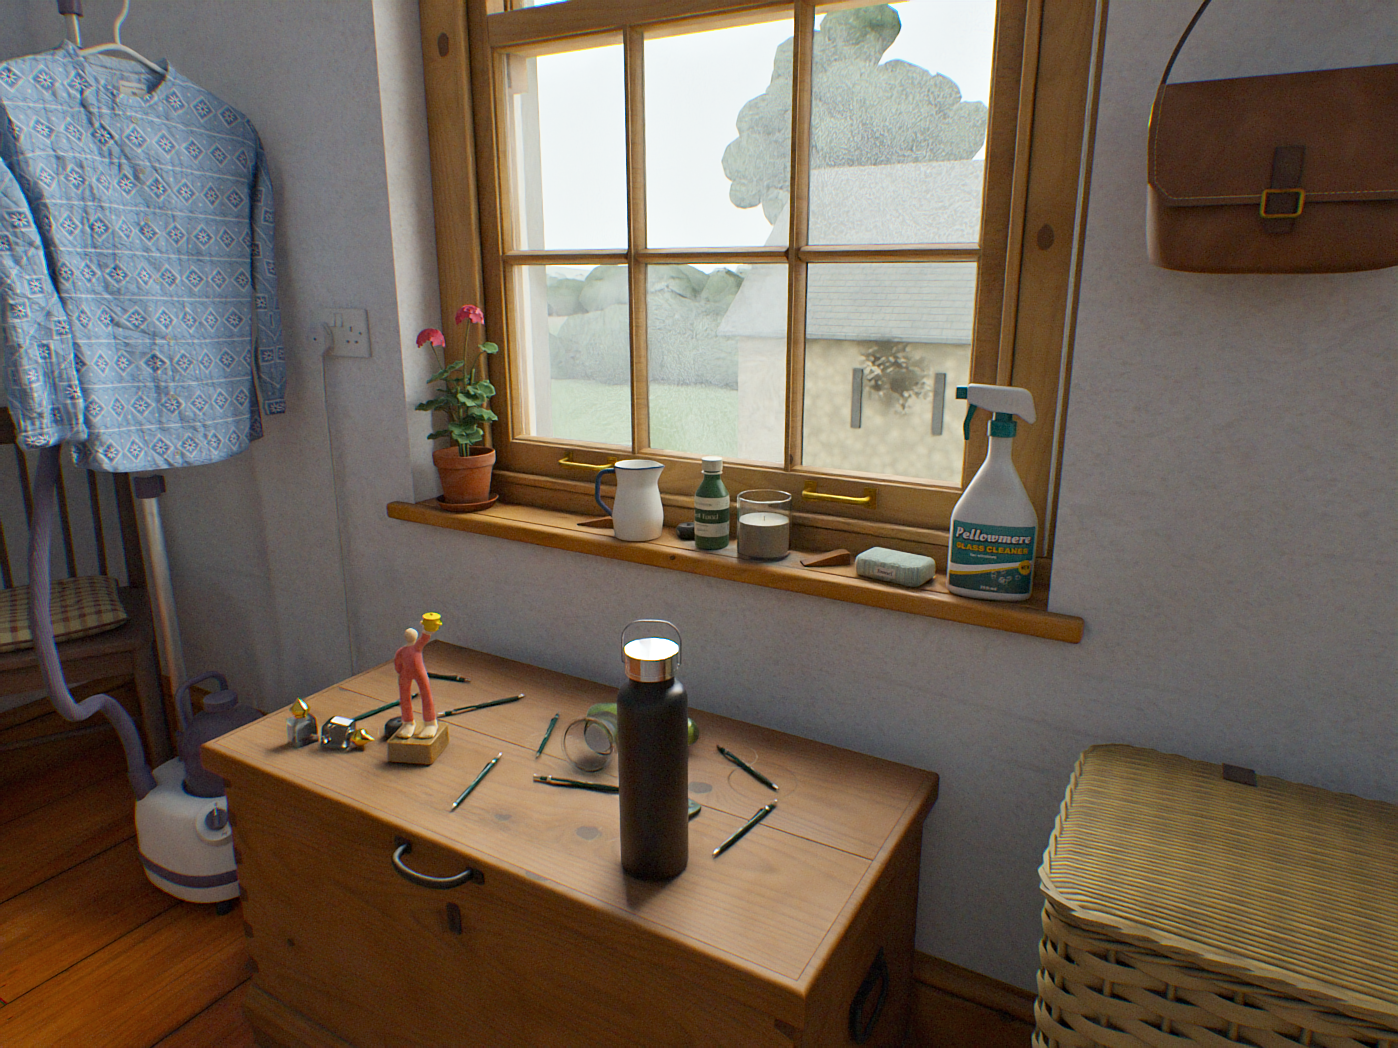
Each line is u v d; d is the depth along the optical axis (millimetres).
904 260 1239
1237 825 856
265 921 1286
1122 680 1096
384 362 1610
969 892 1262
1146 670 1080
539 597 1547
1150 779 942
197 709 2155
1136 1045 765
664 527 1487
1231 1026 719
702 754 1212
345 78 1508
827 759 1200
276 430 1805
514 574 1565
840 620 1269
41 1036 1379
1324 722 998
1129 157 973
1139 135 964
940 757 1239
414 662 1172
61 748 2146
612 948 940
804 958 850
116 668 1727
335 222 1594
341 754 1212
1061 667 1129
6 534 2011
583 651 1524
